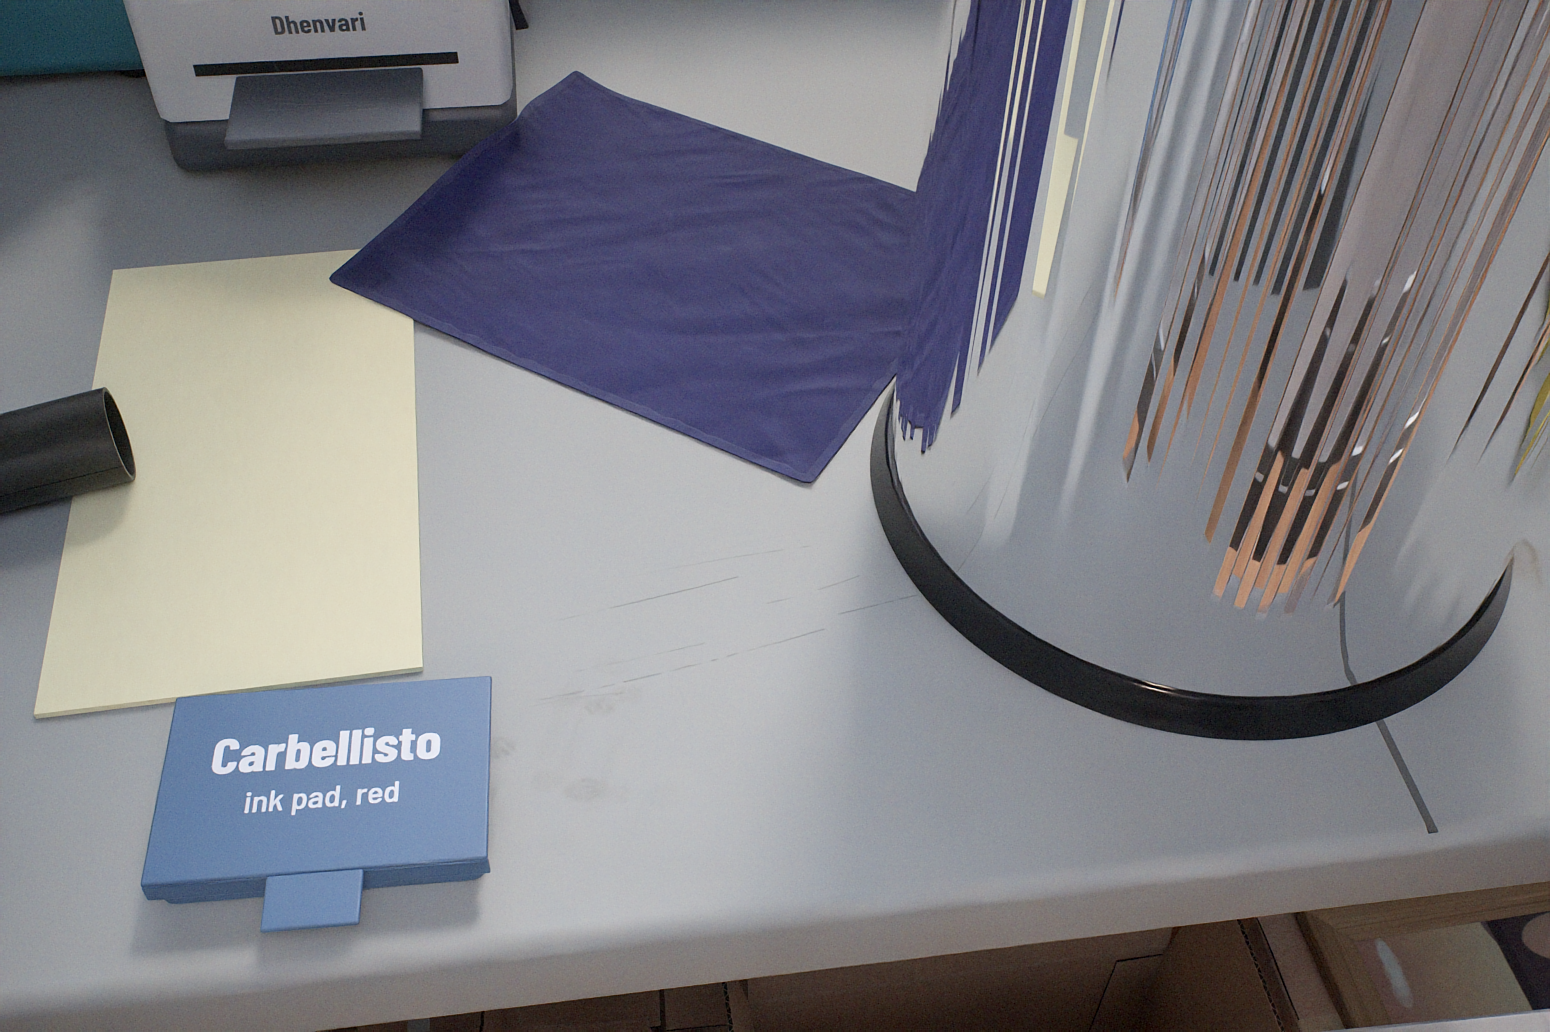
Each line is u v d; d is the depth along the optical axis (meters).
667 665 0.531
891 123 0.760
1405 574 0.470
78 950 0.454
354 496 0.577
